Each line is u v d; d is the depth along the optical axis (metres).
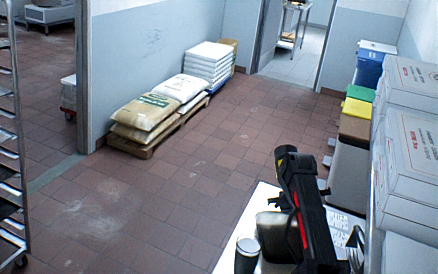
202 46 4.578
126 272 2.109
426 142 0.730
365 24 4.547
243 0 5.098
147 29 3.486
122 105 3.410
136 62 3.450
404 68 1.054
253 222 1.353
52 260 2.127
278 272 1.161
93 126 3.077
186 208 2.652
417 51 2.913
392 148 0.702
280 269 1.173
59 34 6.157
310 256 0.698
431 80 0.978
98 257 2.182
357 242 1.256
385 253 0.582
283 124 4.042
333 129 4.066
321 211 0.759
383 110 0.922
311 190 0.796
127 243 2.301
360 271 1.145
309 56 6.626
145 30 3.458
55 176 2.810
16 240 1.972
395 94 0.895
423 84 0.939
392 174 0.642
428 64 1.124
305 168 0.842
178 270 2.161
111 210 2.547
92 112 3.017
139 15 3.303
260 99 4.602
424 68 1.078
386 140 0.788
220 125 3.859
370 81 3.734
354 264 1.226
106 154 3.151
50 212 2.467
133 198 2.684
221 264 1.165
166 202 2.684
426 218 0.617
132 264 2.162
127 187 2.788
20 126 1.728
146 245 2.305
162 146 3.365
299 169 0.828
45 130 3.389
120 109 3.232
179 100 3.646
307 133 3.912
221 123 3.905
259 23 5.098
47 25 5.947
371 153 0.918
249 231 1.310
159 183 2.873
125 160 3.102
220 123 3.900
